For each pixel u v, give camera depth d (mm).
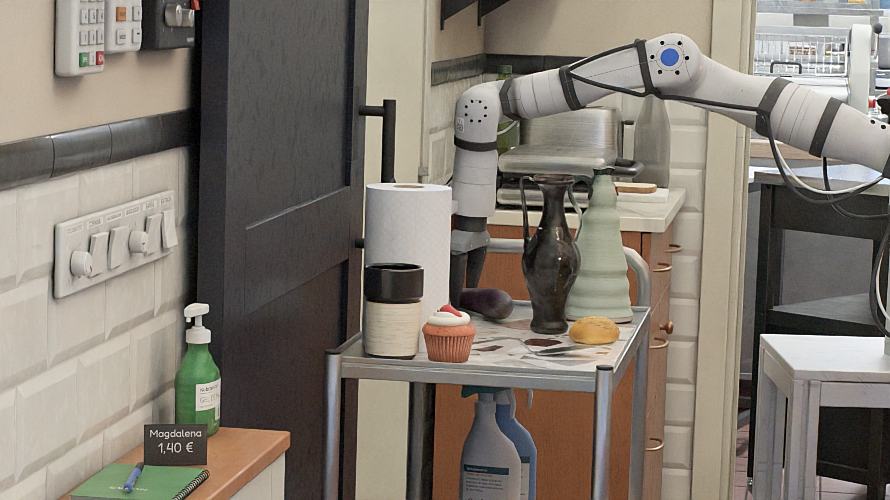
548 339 3401
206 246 2949
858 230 5749
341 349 3239
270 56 3179
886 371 3307
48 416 2469
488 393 3629
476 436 3631
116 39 2575
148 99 2781
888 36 11803
